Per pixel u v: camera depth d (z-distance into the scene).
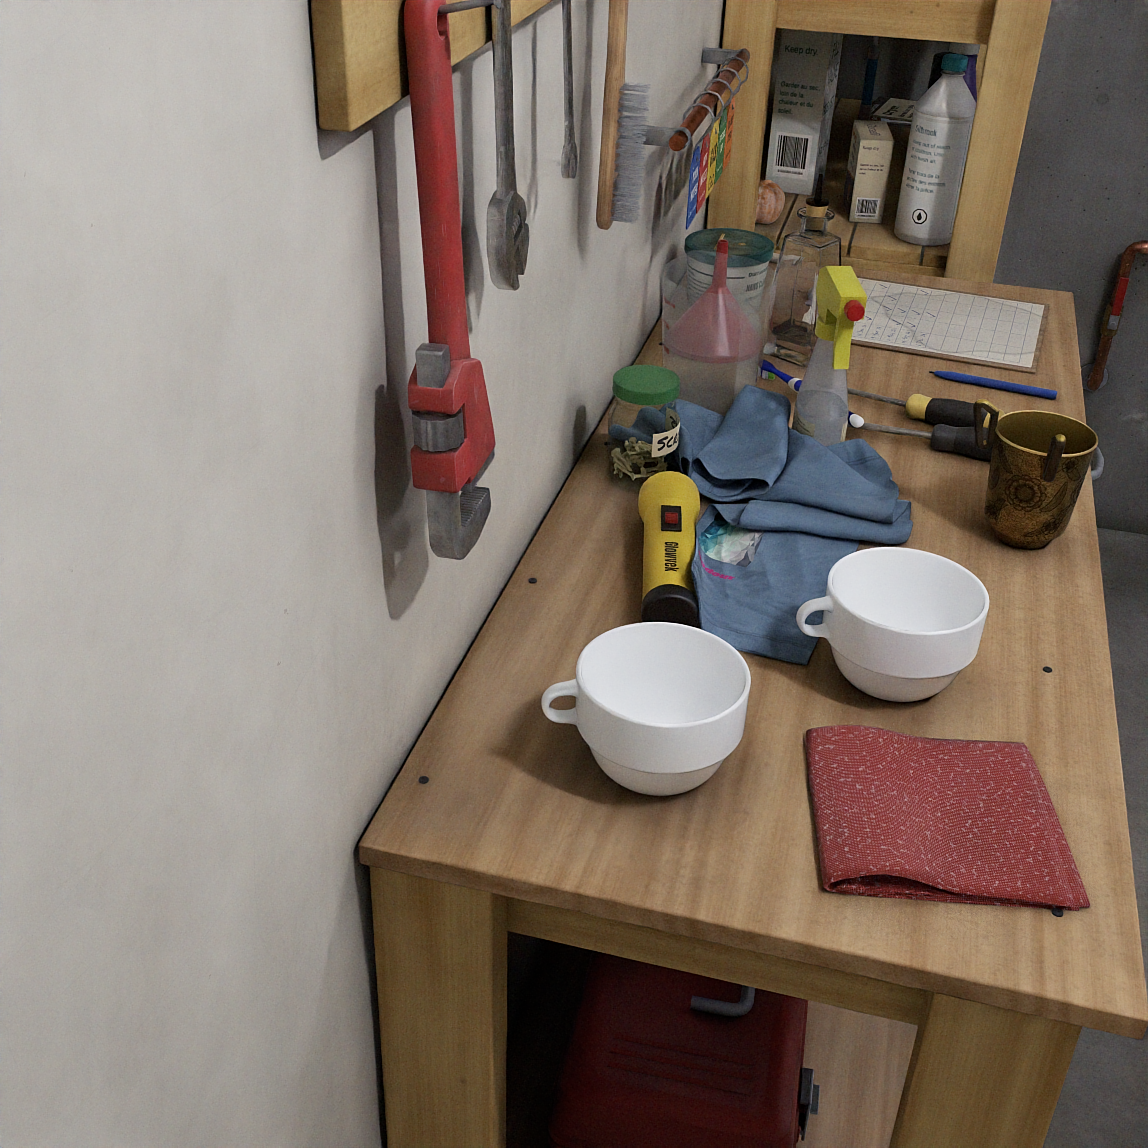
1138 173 2.662
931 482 1.362
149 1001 0.667
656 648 1.002
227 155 0.604
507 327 1.072
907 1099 0.923
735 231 1.738
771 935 0.859
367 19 0.678
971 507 1.322
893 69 2.679
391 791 0.958
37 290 0.489
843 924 0.867
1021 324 1.705
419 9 0.708
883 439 1.438
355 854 0.927
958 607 1.076
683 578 1.121
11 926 0.540
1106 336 2.766
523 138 1.031
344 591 0.826
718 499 1.300
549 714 0.947
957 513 1.311
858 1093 1.487
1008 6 1.706
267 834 0.774
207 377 0.619
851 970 0.856
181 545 0.621
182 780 0.661
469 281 0.961
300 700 0.788
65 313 0.507
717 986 1.351
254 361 0.661
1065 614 1.171
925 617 1.103
